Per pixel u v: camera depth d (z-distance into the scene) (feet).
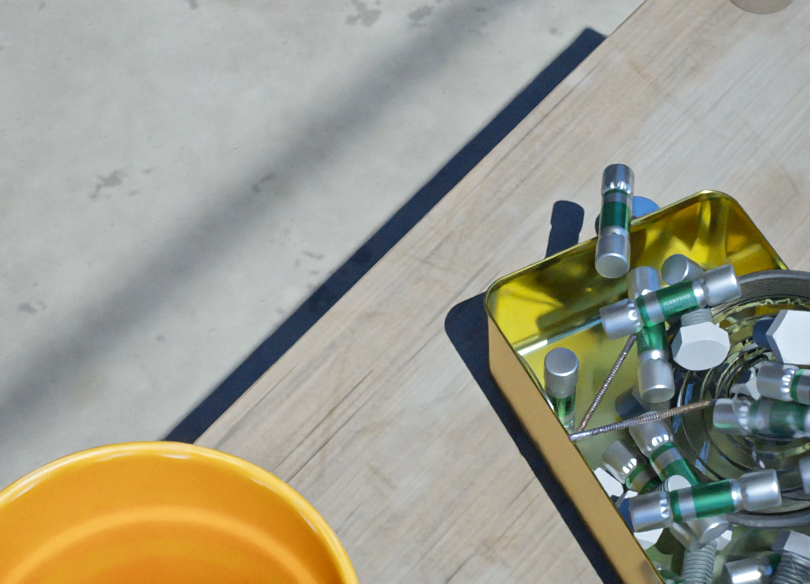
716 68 2.908
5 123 6.145
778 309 2.544
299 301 5.706
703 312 2.423
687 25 2.960
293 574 2.100
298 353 2.639
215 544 2.152
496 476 2.519
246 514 2.109
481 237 2.740
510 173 2.804
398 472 2.528
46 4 6.441
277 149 6.039
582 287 2.571
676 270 2.484
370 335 2.652
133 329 5.670
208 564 2.182
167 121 6.122
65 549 2.130
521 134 2.845
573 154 2.821
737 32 2.949
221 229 5.868
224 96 6.172
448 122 6.077
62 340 5.656
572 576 2.432
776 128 2.837
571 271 2.536
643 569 2.292
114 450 2.065
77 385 5.564
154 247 5.838
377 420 2.574
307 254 5.803
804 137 2.826
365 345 2.643
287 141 6.056
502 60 6.219
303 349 2.643
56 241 5.865
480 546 2.461
